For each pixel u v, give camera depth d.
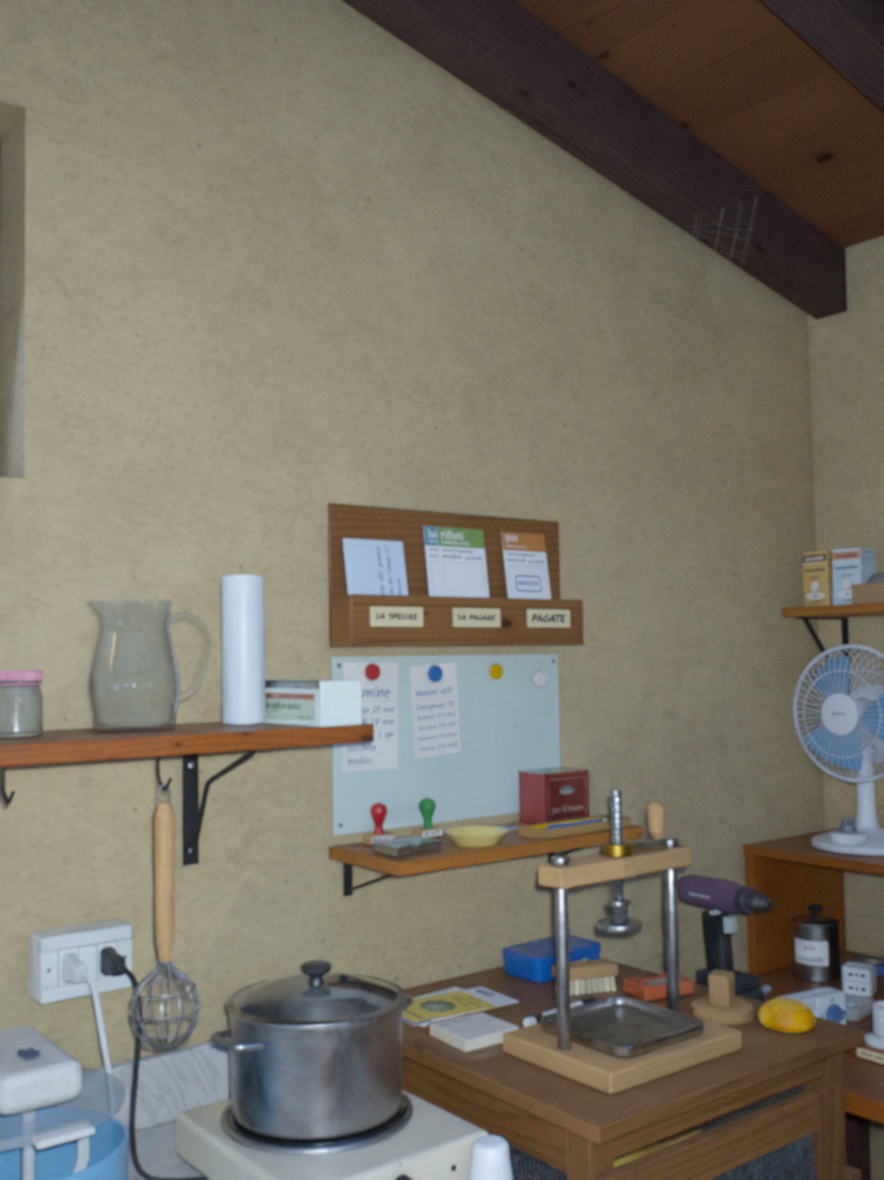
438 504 1.933
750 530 2.444
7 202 1.595
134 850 1.581
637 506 2.233
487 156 2.040
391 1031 1.377
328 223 1.827
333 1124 1.321
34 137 1.544
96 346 1.582
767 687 2.452
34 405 1.526
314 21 1.829
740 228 2.309
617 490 2.201
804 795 2.513
